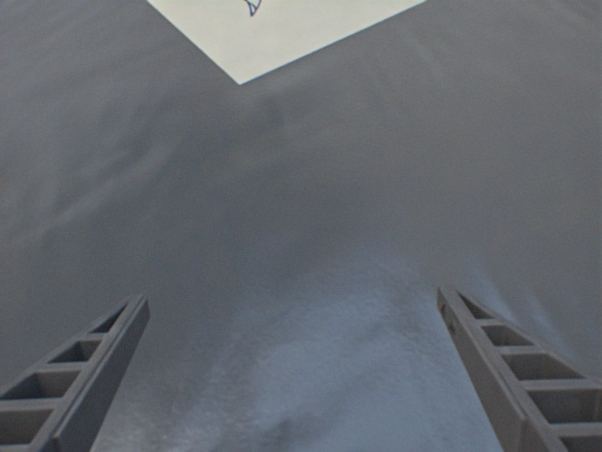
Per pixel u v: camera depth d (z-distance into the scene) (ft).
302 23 1.329
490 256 0.881
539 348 0.357
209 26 1.325
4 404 0.317
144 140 1.067
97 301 0.835
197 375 0.757
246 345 0.785
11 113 1.122
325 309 0.822
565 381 0.321
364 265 0.872
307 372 0.758
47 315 0.821
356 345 0.783
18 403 0.318
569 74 1.187
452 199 0.960
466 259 0.878
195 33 1.305
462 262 0.874
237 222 0.932
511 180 0.988
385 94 1.151
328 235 0.912
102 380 0.354
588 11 1.347
